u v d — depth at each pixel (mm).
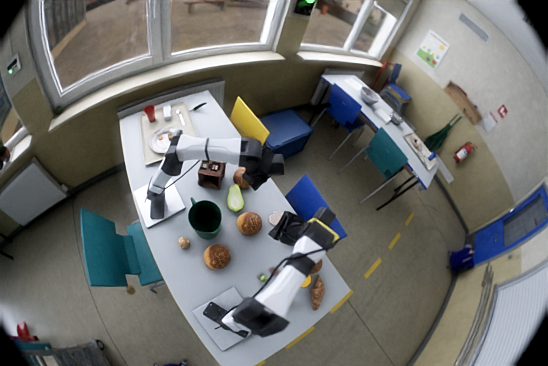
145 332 944
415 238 1965
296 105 2527
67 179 1113
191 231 794
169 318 1075
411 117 2793
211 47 1271
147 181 854
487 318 606
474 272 1407
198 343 1028
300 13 1217
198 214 792
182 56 1174
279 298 333
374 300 1475
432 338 1150
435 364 742
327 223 505
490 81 1171
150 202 786
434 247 1966
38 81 403
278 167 592
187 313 610
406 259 1782
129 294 1062
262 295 337
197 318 601
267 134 1086
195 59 1249
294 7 1188
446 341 915
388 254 1771
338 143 2455
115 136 1266
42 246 854
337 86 1662
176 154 490
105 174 1456
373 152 1702
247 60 1371
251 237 847
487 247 1474
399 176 2467
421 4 1455
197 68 1178
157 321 1030
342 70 2215
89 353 524
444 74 1883
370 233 1858
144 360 796
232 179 976
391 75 2398
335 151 2140
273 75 1830
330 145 2392
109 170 1463
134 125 1004
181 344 985
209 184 919
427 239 2006
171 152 469
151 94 1223
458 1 825
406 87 2617
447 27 1352
